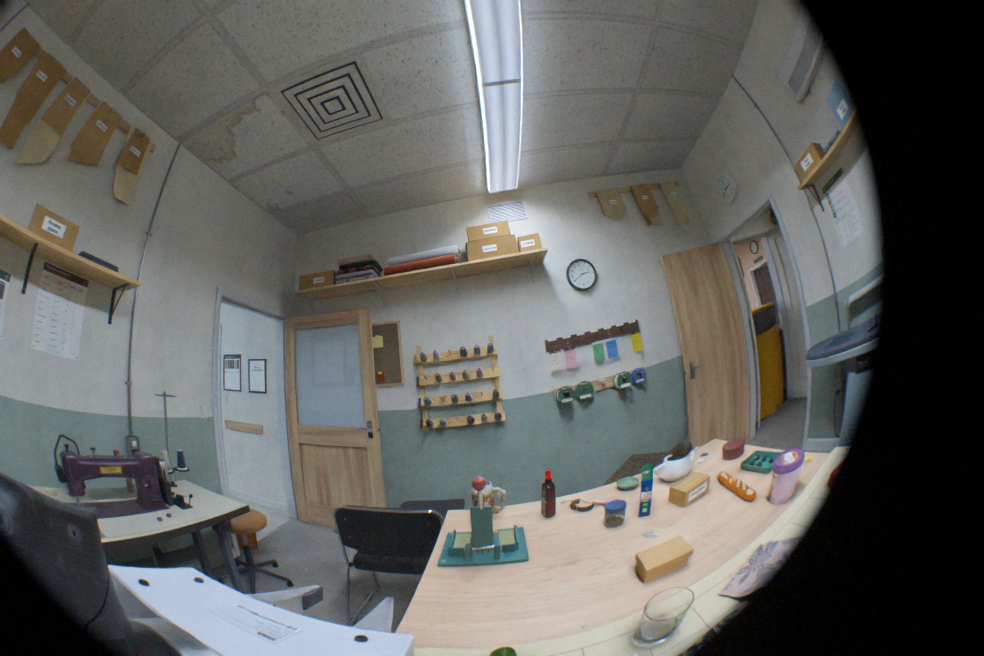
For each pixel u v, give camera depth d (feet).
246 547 3.660
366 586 3.699
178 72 3.839
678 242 6.744
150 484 2.443
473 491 2.715
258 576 3.515
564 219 8.130
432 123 6.280
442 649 0.653
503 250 7.470
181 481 3.698
